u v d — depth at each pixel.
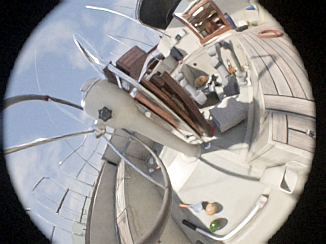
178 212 0.343
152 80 0.199
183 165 0.601
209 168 0.406
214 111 0.464
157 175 0.783
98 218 0.198
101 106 0.201
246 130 0.288
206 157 0.471
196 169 0.483
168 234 0.168
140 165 0.983
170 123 0.605
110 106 0.215
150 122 0.352
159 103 0.253
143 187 0.591
